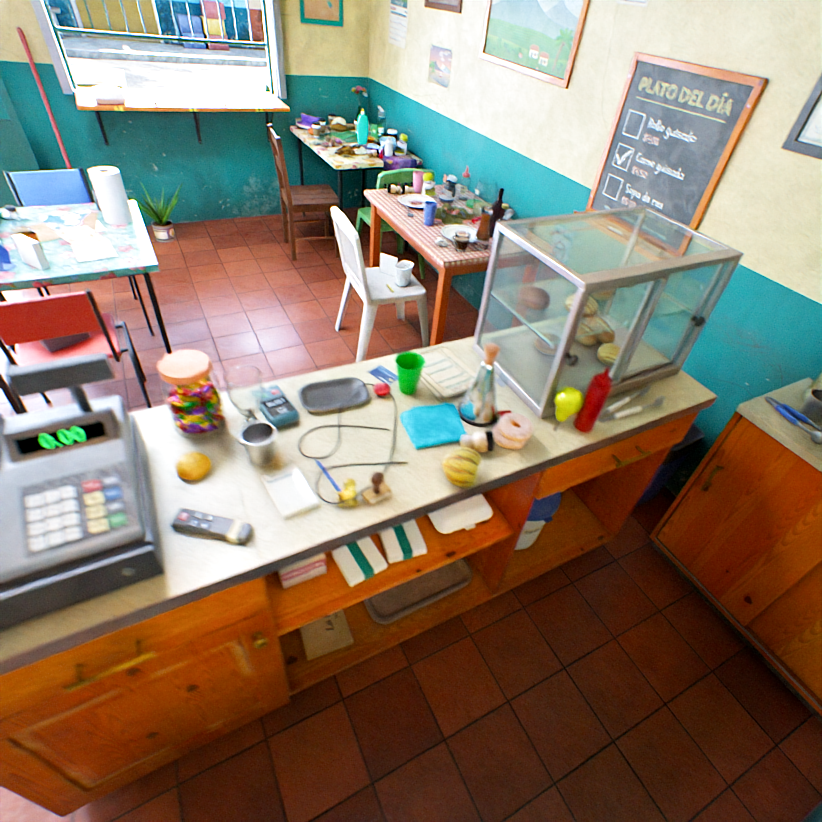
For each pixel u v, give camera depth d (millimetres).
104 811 1382
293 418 1272
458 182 3446
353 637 1673
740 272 1917
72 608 883
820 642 1637
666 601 2017
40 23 3139
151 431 1216
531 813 1461
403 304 3318
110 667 983
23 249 2022
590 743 1610
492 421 1351
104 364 951
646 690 1750
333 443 1245
